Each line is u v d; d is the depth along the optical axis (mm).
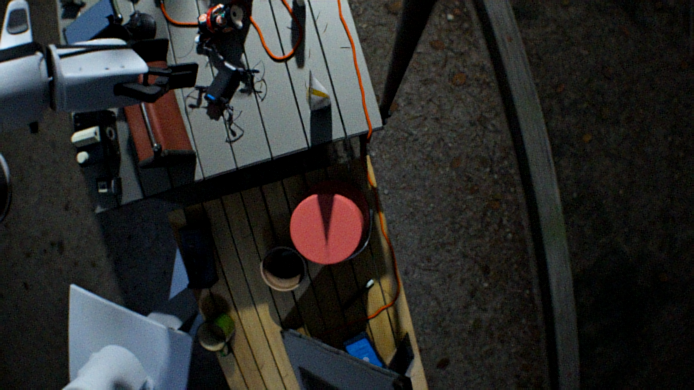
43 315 1603
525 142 1277
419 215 1433
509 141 1380
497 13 1226
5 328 1642
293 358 993
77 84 325
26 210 1538
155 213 1493
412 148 1405
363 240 987
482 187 1406
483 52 1346
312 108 588
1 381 1703
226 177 1457
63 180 1505
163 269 1520
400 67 346
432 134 1394
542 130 1267
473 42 1343
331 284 1006
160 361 774
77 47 338
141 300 1546
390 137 1405
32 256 1566
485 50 1344
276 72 694
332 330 1016
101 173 738
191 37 694
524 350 1474
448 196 1418
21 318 1620
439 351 1493
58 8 700
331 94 694
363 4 1350
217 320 978
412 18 215
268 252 901
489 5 1225
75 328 782
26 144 1498
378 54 1370
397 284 996
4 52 263
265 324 1032
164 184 732
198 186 1468
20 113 292
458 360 1494
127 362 751
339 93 692
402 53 296
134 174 734
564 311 1339
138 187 737
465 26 1337
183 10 688
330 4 673
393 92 493
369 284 989
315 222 784
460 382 1506
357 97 692
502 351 1480
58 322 1600
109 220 1511
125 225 1509
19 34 280
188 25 691
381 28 1358
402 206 1432
